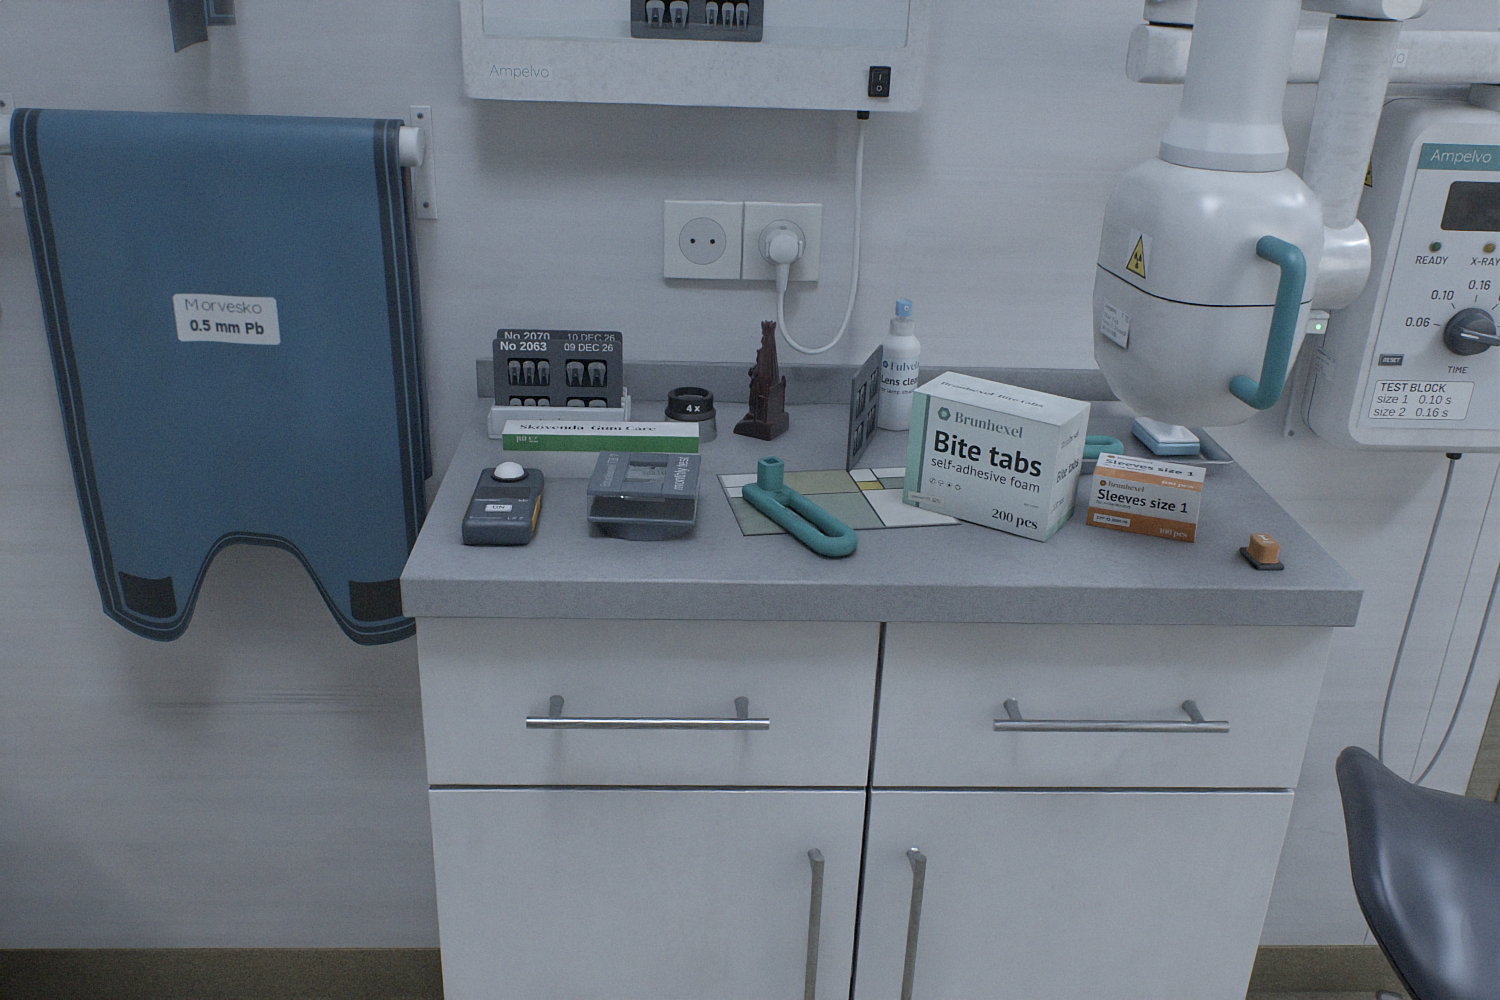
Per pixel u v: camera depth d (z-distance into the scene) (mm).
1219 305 922
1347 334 1416
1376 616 1649
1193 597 1111
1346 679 1685
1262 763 1210
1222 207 903
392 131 1275
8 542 1532
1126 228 976
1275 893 1821
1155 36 1167
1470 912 1310
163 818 1695
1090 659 1157
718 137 1382
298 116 1286
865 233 1429
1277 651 1162
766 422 1378
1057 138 1397
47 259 1307
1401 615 1650
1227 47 904
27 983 1788
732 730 1171
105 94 1339
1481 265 1372
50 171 1270
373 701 1638
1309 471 1565
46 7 1305
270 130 1269
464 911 1240
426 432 1433
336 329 1344
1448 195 1341
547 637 1126
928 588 1097
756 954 1275
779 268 1403
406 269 1326
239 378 1356
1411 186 1337
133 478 1398
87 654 1595
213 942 1778
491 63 1288
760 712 1165
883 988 1299
